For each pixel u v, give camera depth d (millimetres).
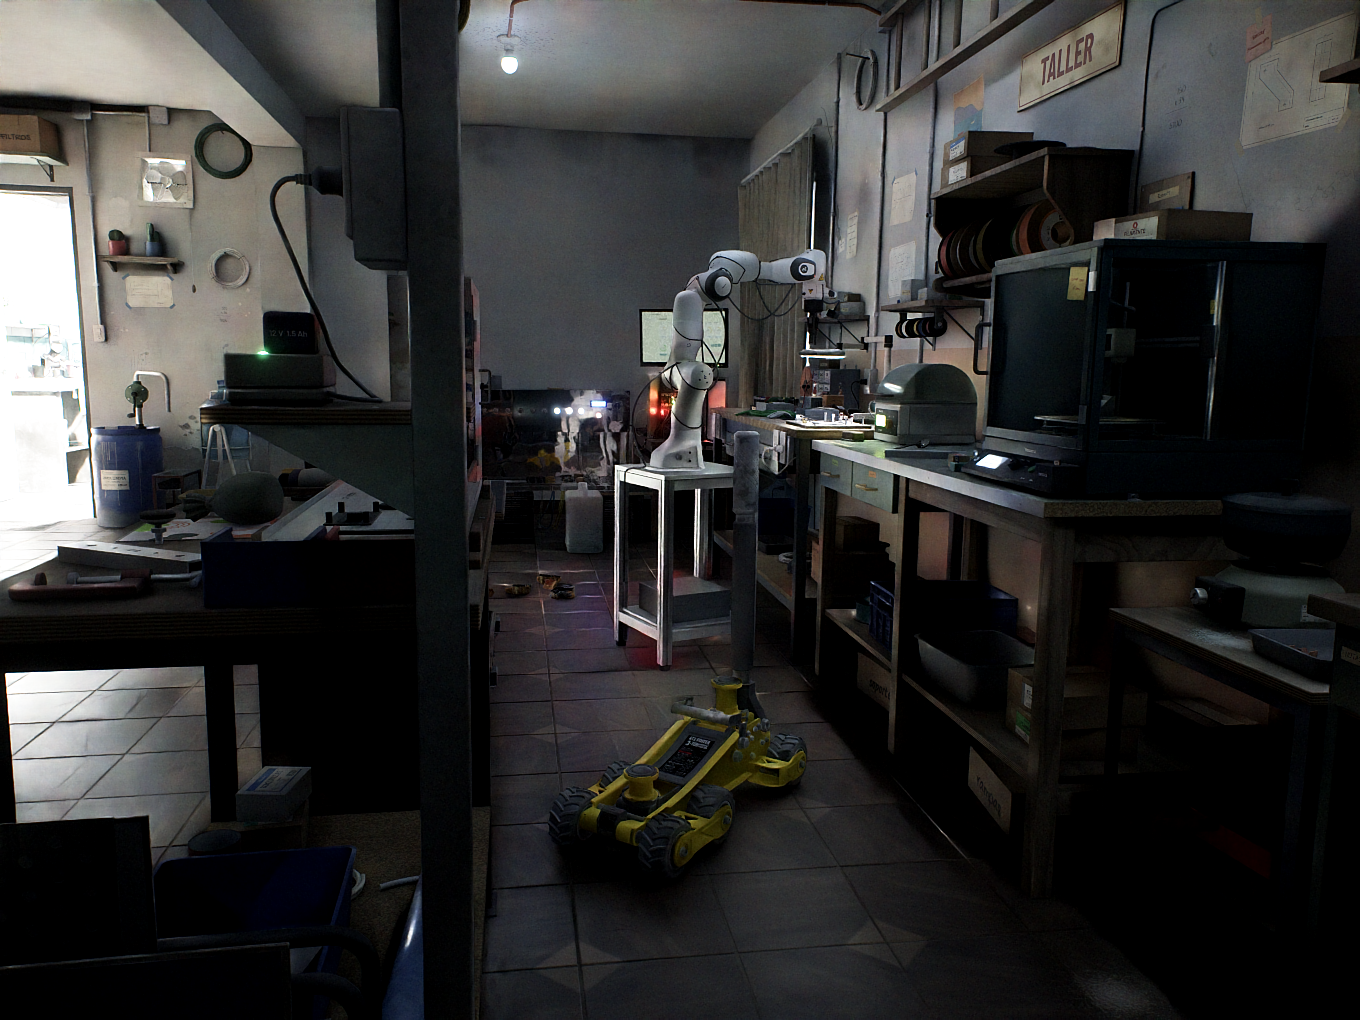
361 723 2102
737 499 2537
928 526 4056
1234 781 2151
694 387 3579
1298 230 2153
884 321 4519
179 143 6508
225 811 1911
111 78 5819
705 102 6079
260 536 1264
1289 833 1528
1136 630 1893
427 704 1027
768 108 6205
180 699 3245
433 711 1029
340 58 5317
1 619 1017
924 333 3654
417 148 950
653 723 3063
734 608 2580
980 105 3579
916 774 2712
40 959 843
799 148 5461
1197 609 1959
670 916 2006
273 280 6584
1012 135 3159
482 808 1973
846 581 3739
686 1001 1744
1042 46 3157
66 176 6442
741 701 2605
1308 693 1477
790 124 6025
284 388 989
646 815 2222
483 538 1408
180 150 6515
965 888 2130
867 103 4662
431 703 1028
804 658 3756
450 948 1068
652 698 3289
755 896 2084
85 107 6360
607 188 6939
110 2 3909
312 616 1061
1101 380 1954
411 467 1004
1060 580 1999
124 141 6461
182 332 6670
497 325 6960
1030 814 2086
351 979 1434
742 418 4362
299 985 948
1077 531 2001
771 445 3949
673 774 2363
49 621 1024
